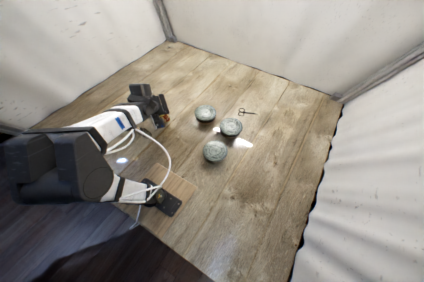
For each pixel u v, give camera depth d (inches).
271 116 28.45
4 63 19.88
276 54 29.72
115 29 28.89
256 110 29.11
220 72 34.49
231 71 34.74
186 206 20.52
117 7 27.12
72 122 26.99
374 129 18.87
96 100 29.66
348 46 22.80
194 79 33.17
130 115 12.76
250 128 27.02
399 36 19.14
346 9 19.44
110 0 25.68
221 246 18.39
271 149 25.02
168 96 30.52
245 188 21.84
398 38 19.34
